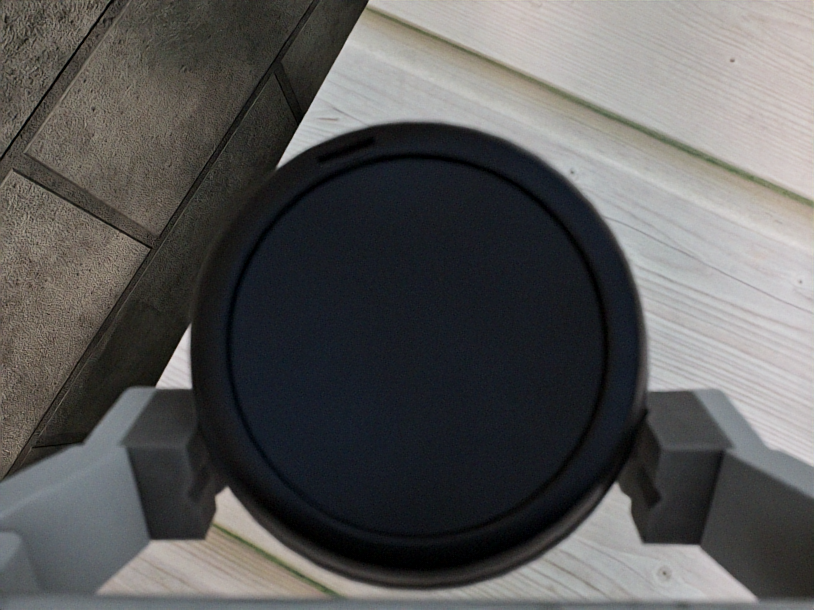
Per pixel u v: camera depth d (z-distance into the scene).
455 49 0.200
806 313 0.182
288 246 0.080
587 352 0.078
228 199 0.641
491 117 0.195
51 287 0.454
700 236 0.187
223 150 0.580
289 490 0.075
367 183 0.081
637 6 0.200
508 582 0.172
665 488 0.085
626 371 0.076
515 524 0.074
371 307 0.079
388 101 0.197
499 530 0.073
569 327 0.079
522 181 0.079
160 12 0.410
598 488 0.075
